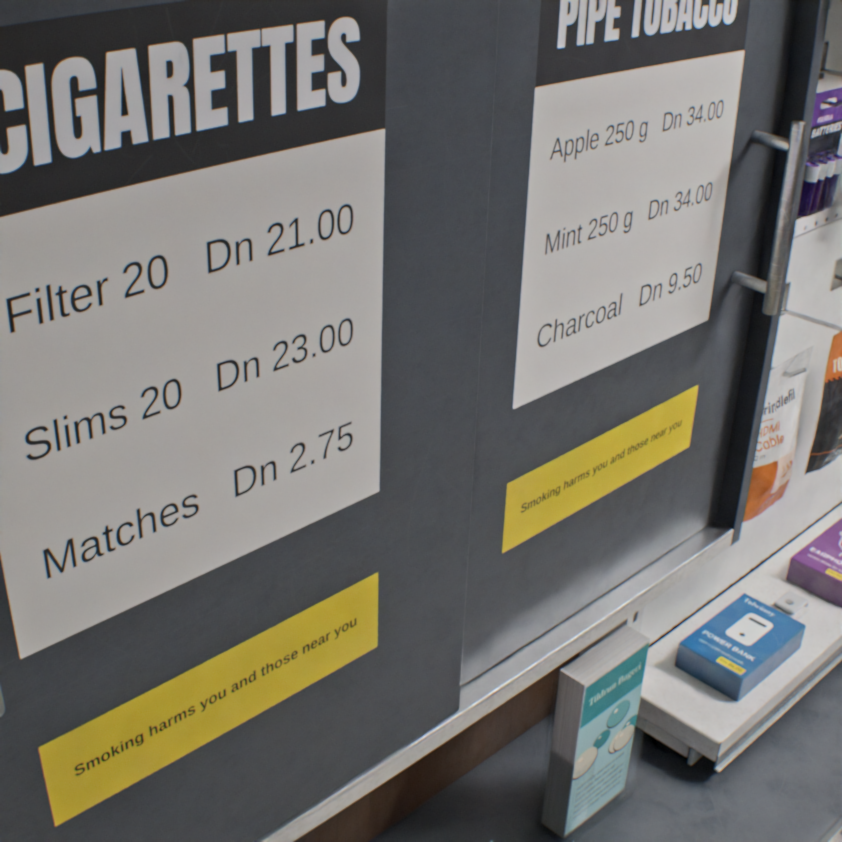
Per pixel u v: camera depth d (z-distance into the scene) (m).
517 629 0.937
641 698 1.323
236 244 0.576
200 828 0.719
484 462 0.822
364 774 0.825
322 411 0.662
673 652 1.391
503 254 0.754
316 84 0.574
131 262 0.536
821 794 1.269
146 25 0.495
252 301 0.597
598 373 0.885
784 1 0.885
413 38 0.608
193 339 0.578
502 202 0.735
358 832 1.179
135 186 0.522
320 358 0.646
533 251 0.774
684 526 1.084
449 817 1.231
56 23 0.465
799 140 0.891
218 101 0.537
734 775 1.295
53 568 0.567
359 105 0.599
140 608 0.618
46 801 0.618
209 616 0.658
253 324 0.603
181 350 0.576
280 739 0.744
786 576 1.523
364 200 0.626
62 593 0.576
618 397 0.917
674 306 0.927
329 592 0.725
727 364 1.029
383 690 0.805
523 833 1.214
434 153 0.651
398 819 1.224
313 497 0.683
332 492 0.693
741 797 1.265
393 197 0.641
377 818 1.194
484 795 1.261
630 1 0.751
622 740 1.214
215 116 0.539
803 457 1.531
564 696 1.131
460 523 0.797
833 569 1.486
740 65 0.872
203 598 0.649
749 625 1.381
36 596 0.565
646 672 1.358
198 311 0.574
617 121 0.788
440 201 0.669
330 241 0.619
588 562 0.979
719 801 1.260
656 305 0.907
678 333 0.948
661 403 0.969
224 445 0.619
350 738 0.798
